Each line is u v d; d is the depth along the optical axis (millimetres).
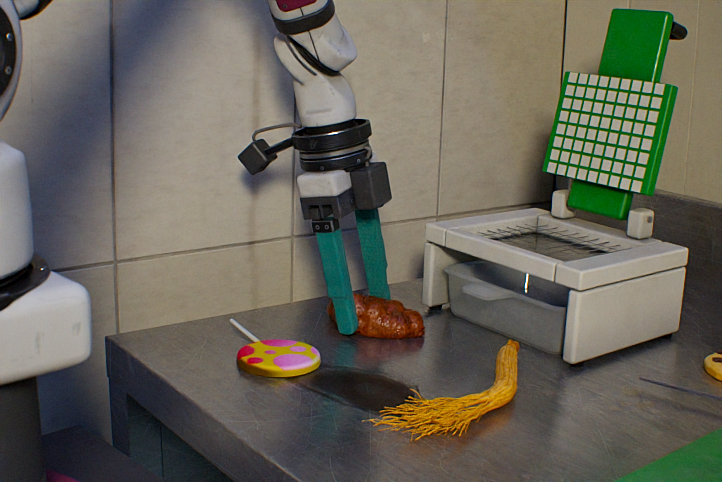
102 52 851
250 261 998
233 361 808
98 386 922
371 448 659
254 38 943
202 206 949
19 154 416
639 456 653
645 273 845
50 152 843
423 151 1106
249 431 678
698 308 989
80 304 426
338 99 825
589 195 942
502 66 1153
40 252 857
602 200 929
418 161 1105
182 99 911
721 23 1021
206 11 905
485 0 1114
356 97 1033
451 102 1116
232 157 958
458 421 677
